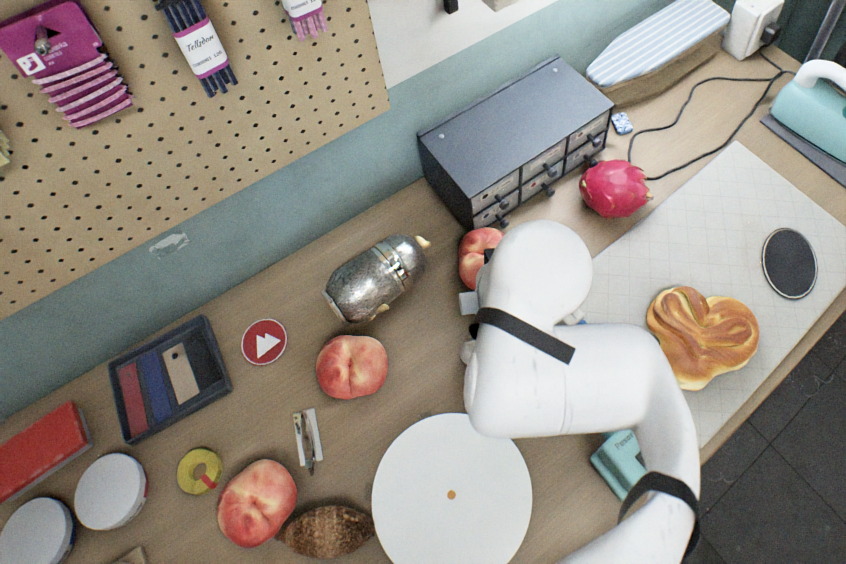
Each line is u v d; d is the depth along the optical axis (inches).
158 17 20.71
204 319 31.74
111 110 20.12
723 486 52.85
